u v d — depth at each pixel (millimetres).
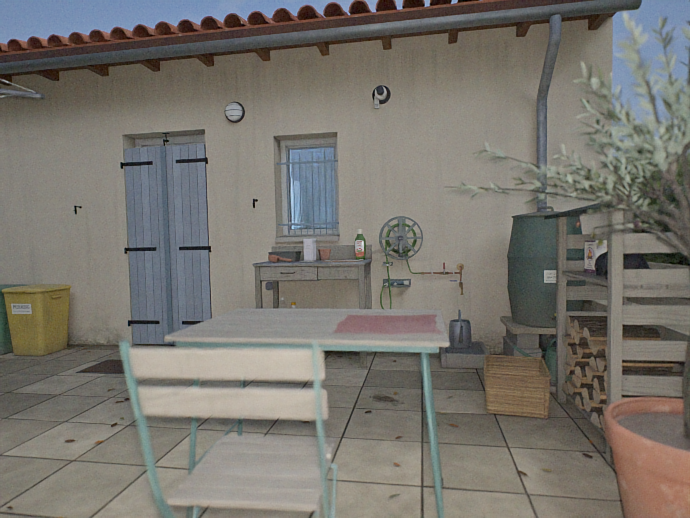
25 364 3904
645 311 1944
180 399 903
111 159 4456
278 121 4139
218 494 1002
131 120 4396
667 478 1250
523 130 3775
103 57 3878
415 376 3332
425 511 1691
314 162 4175
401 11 3538
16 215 4682
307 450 1202
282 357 849
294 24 3690
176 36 3874
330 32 3521
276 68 4115
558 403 2745
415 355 3925
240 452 1200
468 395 2911
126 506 1765
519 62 3752
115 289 4527
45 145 4577
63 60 3941
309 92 4074
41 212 4628
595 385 2227
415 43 3889
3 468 2087
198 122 4276
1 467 2097
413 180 3956
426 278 3982
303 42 3613
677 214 1413
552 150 3745
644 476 1309
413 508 1710
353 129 4023
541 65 3724
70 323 4640
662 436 1398
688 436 1373
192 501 980
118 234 4488
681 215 1403
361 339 1358
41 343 4180
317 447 1218
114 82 4405
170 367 880
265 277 3662
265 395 881
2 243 4730
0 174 4689
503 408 2574
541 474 1933
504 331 3891
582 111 3688
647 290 1940
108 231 4506
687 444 1341
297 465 1126
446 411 2654
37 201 4629
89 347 4498
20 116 4610
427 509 1703
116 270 4514
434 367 3556
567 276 2717
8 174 4672
